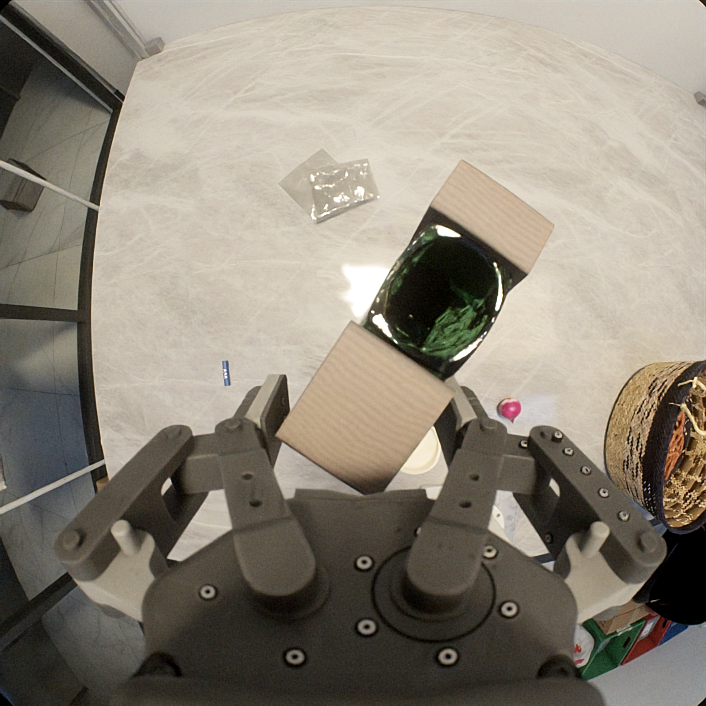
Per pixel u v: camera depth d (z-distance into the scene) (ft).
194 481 0.313
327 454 0.381
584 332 1.847
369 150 1.850
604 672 3.762
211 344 1.916
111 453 1.968
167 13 1.498
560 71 1.770
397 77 1.823
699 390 1.644
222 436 0.312
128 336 1.933
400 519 0.225
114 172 1.901
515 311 1.858
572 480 0.239
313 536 0.211
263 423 0.354
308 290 1.889
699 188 1.751
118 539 0.187
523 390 1.872
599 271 1.829
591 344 1.848
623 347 1.840
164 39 1.793
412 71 1.817
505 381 1.874
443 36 1.793
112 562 0.183
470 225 0.363
